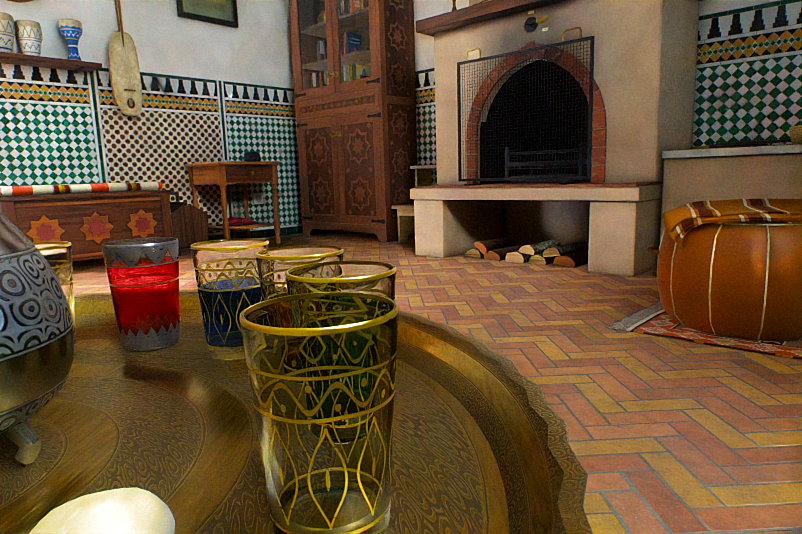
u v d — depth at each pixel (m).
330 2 3.783
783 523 0.701
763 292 1.356
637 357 1.329
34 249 0.274
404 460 0.265
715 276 1.412
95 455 0.280
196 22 3.766
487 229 3.261
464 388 0.334
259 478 0.253
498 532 0.210
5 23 2.851
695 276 1.452
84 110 3.314
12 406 0.242
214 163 3.502
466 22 2.852
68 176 3.283
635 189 2.235
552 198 2.485
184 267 2.934
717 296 1.413
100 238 2.931
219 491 0.244
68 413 0.332
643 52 2.342
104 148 3.413
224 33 3.920
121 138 3.480
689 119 2.649
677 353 1.349
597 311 1.768
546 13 2.604
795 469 0.823
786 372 1.205
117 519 0.196
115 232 2.989
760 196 2.167
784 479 0.798
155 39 3.579
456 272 2.538
